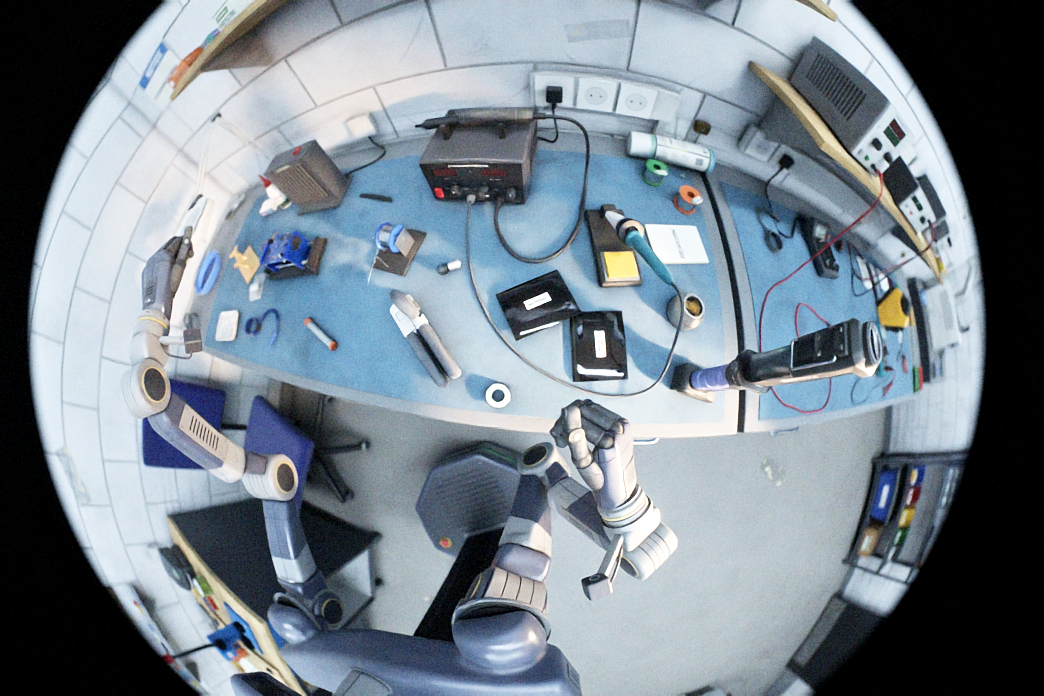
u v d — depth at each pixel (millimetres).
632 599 873
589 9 245
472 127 441
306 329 508
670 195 504
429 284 500
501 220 519
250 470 270
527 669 144
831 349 110
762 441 1002
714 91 335
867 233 386
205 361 732
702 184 509
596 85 402
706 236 473
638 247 351
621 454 242
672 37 251
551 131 594
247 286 572
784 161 367
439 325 478
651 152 496
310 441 822
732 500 949
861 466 709
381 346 479
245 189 743
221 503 668
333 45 296
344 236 557
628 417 409
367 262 529
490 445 1097
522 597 244
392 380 462
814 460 881
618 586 912
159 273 154
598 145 559
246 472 262
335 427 1253
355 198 587
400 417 1239
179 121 250
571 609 899
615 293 462
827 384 353
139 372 106
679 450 1070
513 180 448
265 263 481
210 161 508
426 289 498
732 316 429
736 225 473
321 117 508
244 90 309
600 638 806
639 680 597
